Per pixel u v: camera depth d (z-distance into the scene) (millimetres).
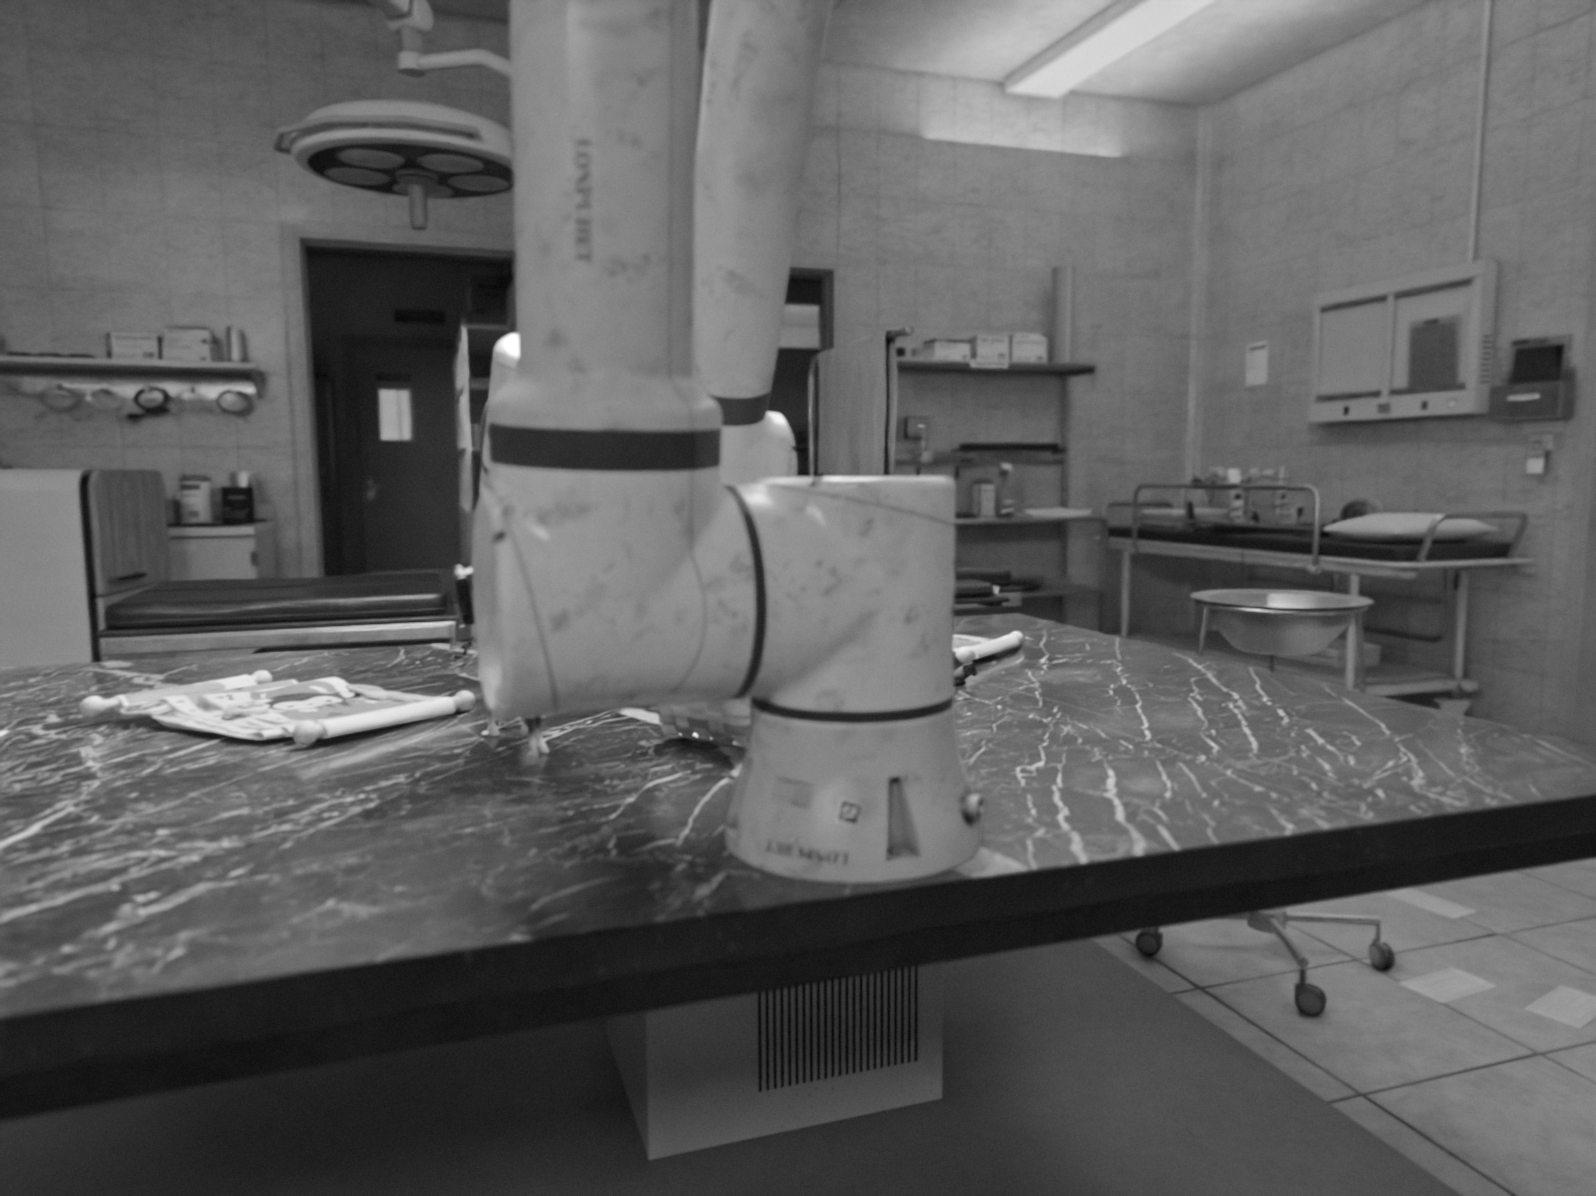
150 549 3618
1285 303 5406
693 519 726
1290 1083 1558
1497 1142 1803
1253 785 1016
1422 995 2301
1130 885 833
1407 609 4811
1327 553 4346
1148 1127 1454
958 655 1638
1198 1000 2279
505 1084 1564
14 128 4193
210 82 4382
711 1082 1405
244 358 4515
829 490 771
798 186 861
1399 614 4851
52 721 1315
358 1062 1627
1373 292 4811
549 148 674
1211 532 4896
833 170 5243
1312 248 5234
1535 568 4172
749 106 809
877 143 5303
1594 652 4130
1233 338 5754
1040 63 5116
